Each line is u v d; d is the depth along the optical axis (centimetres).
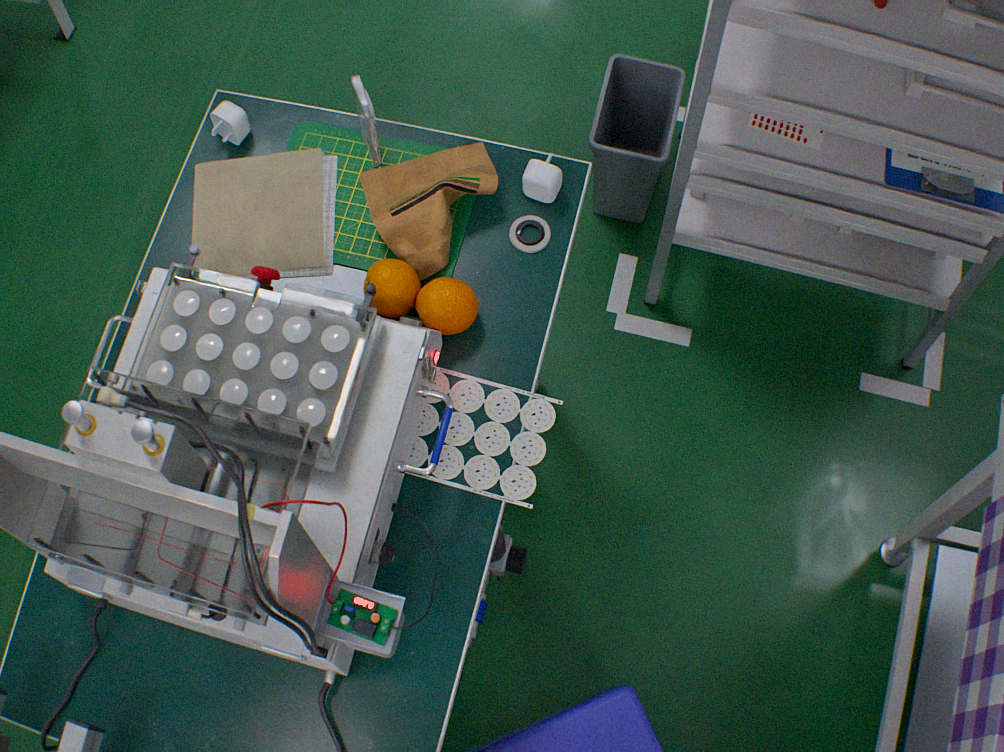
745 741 208.2
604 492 226.7
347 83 263.2
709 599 218.6
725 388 234.6
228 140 169.6
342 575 131.6
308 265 161.0
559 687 212.7
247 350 135.1
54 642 141.7
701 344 238.2
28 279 245.4
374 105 260.7
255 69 265.3
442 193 156.5
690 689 212.2
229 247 162.5
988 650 134.5
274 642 128.5
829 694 211.1
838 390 234.2
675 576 220.4
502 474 150.1
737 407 233.0
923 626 215.6
